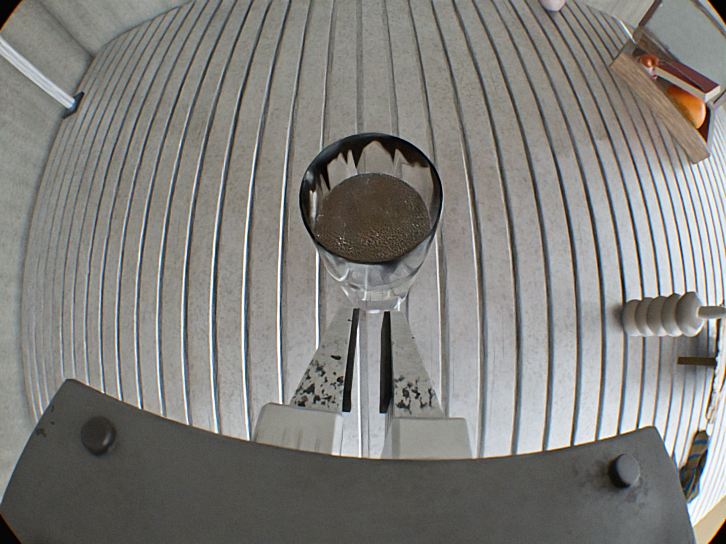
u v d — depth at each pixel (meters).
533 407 0.289
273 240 0.332
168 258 0.337
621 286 0.311
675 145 0.330
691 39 0.212
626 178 0.324
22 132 0.332
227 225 0.338
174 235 0.341
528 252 0.316
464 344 0.305
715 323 0.277
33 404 0.314
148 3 0.411
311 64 0.371
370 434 0.295
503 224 0.322
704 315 0.164
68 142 0.395
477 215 0.330
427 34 0.374
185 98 0.378
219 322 0.321
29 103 0.324
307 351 0.312
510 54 0.363
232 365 0.313
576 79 0.354
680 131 0.309
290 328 0.317
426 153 0.340
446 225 0.325
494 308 0.309
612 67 0.352
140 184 0.358
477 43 0.368
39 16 0.213
